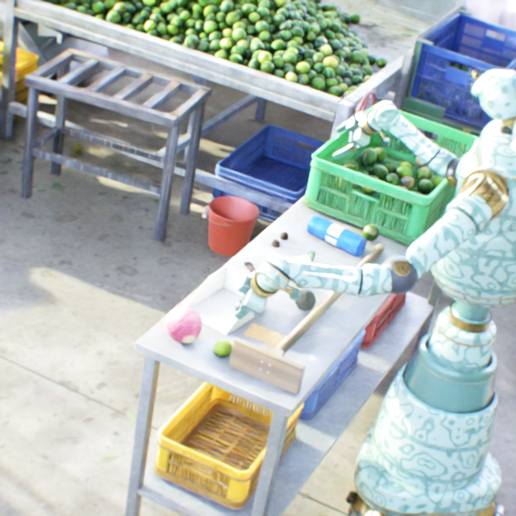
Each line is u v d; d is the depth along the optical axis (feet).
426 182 13.025
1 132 18.022
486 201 9.219
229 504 10.673
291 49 16.115
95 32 16.455
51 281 14.797
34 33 19.282
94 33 16.457
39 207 16.377
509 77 9.557
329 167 12.105
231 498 10.631
